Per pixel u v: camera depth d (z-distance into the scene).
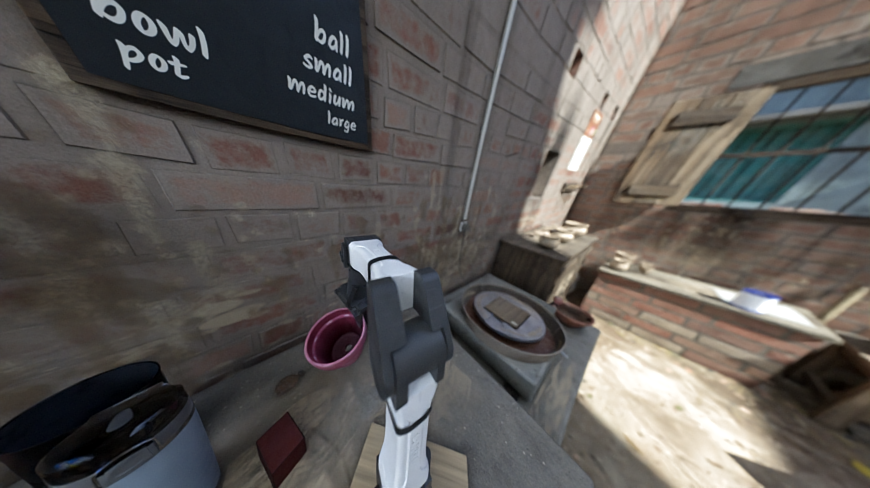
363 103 0.522
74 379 0.429
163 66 0.347
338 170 0.551
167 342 0.477
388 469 0.282
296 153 0.481
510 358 0.729
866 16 1.518
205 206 0.426
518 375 0.695
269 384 0.543
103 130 0.346
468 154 0.882
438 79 0.659
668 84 1.940
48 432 0.365
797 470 1.275
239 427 0.471
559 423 0.670
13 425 0.338
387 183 0.664
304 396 0.519
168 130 0.374
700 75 1.842
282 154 0.468
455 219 1.009
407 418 0.225
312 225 0.557
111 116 0.346
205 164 0.409
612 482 1.052
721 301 1.683
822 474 1.285
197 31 0.355
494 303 0.914
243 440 0.453
